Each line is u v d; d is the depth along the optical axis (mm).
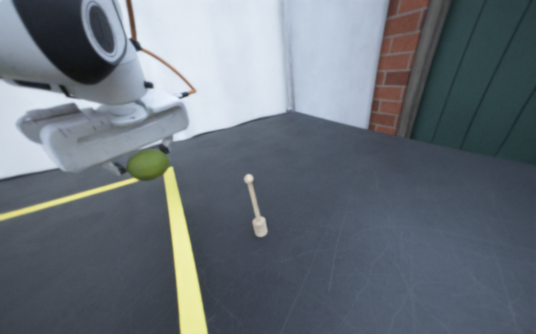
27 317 276
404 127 1210
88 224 414
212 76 774
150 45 661
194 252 316
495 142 977
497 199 337
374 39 1125
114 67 214
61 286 304
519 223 298
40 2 159
